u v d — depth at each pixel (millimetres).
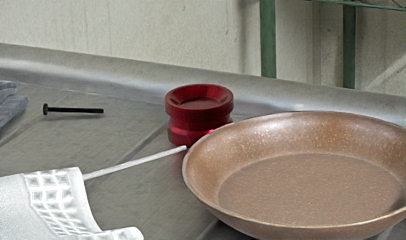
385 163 644
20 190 598
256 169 650
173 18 1557
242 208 606
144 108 754
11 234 562
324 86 723
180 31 1584
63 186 606
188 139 687
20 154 693
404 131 643
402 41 2088
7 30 1188
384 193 614
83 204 604
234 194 622
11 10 1189
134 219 608
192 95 712
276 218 594
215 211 569
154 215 612
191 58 1631
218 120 687
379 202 605
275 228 548
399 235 578
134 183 649
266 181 635
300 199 613
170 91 706
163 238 587
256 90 729
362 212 595
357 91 711
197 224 600
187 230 594
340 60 2164
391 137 650
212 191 621
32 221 572
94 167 672
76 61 790
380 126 657
